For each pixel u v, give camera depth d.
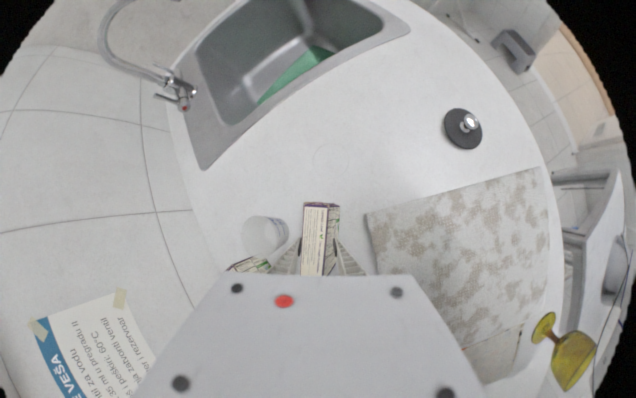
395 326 0.055
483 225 0.157
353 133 0.214
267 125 0.258
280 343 0.052
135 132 0.262
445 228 0.180
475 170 0.159
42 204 0.081
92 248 0.147
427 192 0.190
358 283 0.082
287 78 0.456
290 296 0.076
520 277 0.134
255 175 0.277
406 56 0.160
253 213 0.288
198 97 0.308
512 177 0.128
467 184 0.167
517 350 0.131
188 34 0.283
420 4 0.451
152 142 0.301
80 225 0.136
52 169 0.096
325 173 0.237
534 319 0.120
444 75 0.146
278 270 0.141
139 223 0.231
